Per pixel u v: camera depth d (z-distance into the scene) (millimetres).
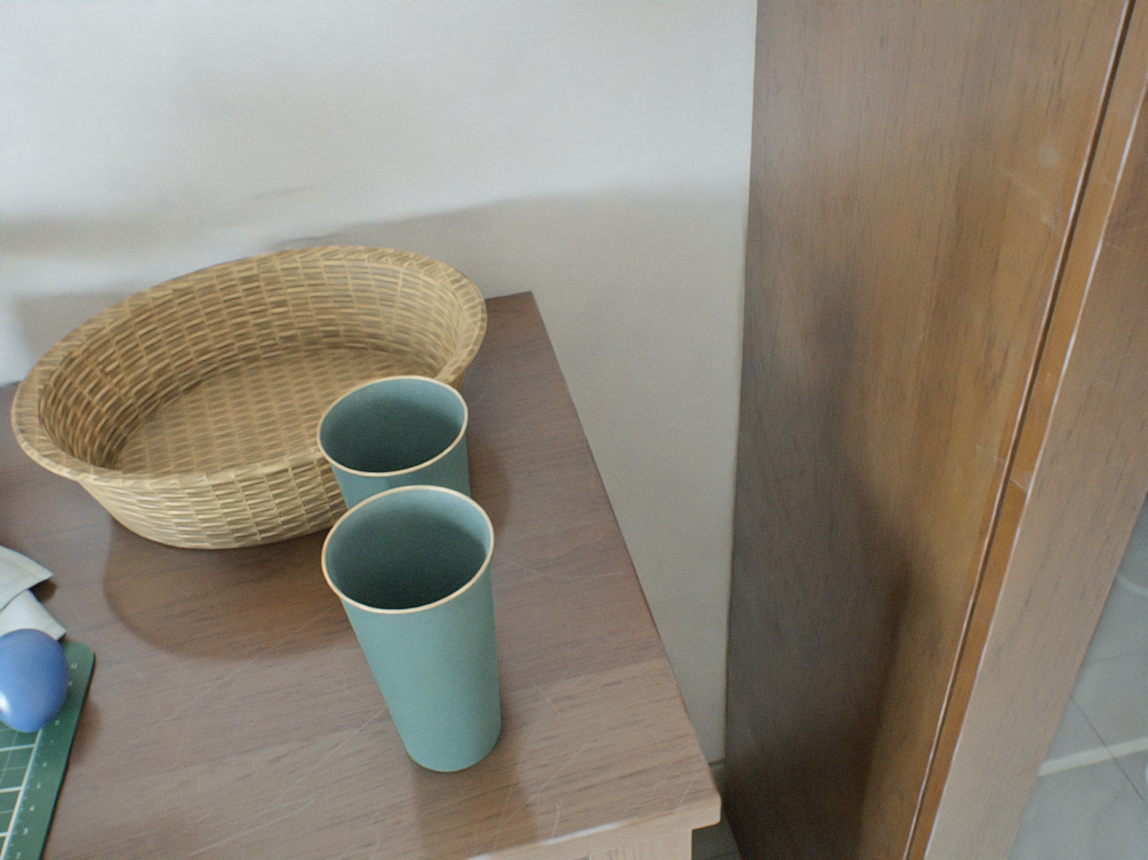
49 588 668
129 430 761
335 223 825
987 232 535
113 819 546
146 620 643
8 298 804
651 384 994
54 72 713
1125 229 452
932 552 668
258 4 715
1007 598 601
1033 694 673
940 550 656
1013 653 638
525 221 860
